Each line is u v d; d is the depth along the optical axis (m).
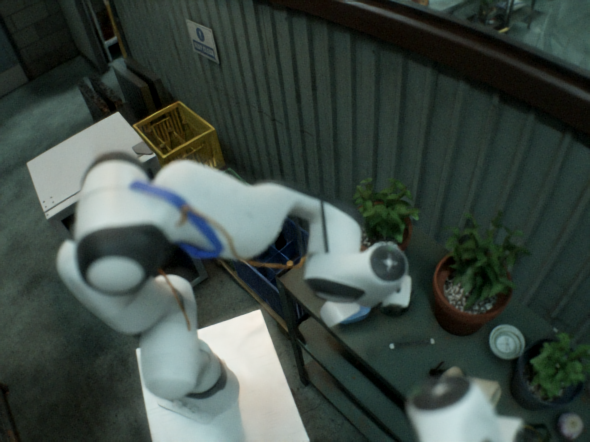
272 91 1.610
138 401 1.775
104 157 0.568
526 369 0.826
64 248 0.568
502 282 0.798
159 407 1.008
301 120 1.557
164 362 0.696
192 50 1.974
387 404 1.215
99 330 2.046
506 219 1.024
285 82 1.502
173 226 0.530
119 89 3.735
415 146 1.160
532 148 0.847
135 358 1.927
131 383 1.838
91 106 2.408
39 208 2.739
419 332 1.016
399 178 1.299
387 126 1.208
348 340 1.025
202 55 1.918
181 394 0.705
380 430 1.478
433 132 1.074
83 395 1.803
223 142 2.328
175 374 0.690
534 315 0.997
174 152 1.986
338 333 1.042
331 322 0.880
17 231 2.608
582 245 0.856
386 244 0.716
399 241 1.038
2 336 2.050
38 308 2.165
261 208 0.593
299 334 1.414
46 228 2.595
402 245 1.031
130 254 0.474
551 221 0.903
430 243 1.196
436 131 1.063
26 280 2.311
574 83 0.693
